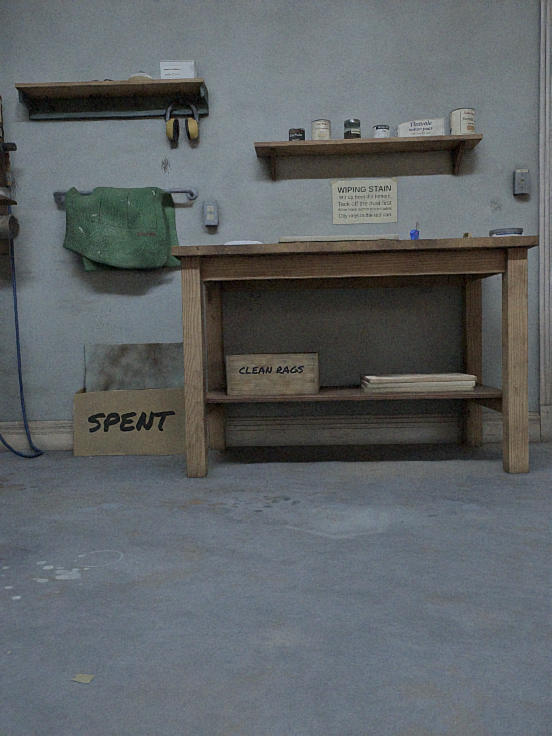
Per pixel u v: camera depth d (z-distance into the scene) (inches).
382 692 34.23
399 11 109.66
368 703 33.25
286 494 77.54
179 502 74.93
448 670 36.33
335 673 36.23
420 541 58.86
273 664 37.36
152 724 31.91
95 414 107.05
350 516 67.47
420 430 111.93
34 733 31.50
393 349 112.39
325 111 110.85
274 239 112.18
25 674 37.05
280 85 110.90
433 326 111.97
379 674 36.03
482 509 69.16
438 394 89.18
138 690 35.00
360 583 49.19
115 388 111.18
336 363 112.85
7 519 69.64
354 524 64.57
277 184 111.71
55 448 114.26
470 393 89.05
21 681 36.31
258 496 76.87
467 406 107.90
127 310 113.64
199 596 47.42
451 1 109.30
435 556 54.83
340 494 76.95
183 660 38.08
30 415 115.13
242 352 113.31
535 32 109.08
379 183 111.01
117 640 40.84
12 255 111.16
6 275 114.07
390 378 92.82
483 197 110.64
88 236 108.25
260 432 112.89
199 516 68.79
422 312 111.92
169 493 79.46
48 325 114.24
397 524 64.27
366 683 35.14
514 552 55.49
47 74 112.15
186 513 70.10
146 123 111.97
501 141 110.10
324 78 110.59
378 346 112.46
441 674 35.92
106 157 112.49
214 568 53.10
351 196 111.27
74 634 41.86
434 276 108.02
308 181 111.51
